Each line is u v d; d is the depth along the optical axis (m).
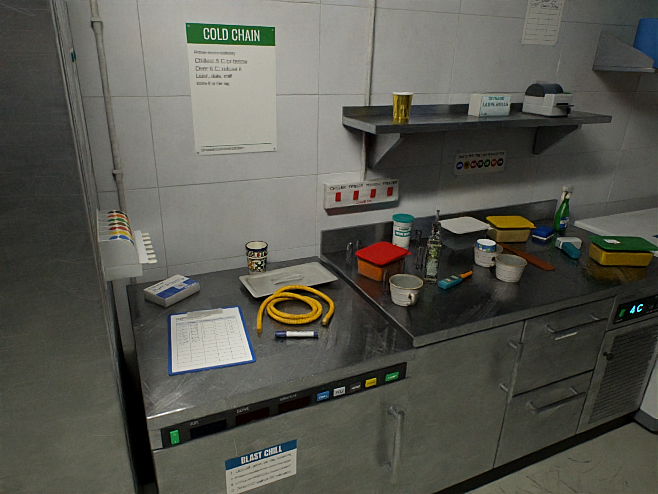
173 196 1.688
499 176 2.302
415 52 1.878
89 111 1.485
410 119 1.796
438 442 1.691
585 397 2.023
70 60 1.049
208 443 1.202
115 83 1.487
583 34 2.200
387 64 1.846
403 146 2.012
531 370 1.771
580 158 2.494
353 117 1.803
